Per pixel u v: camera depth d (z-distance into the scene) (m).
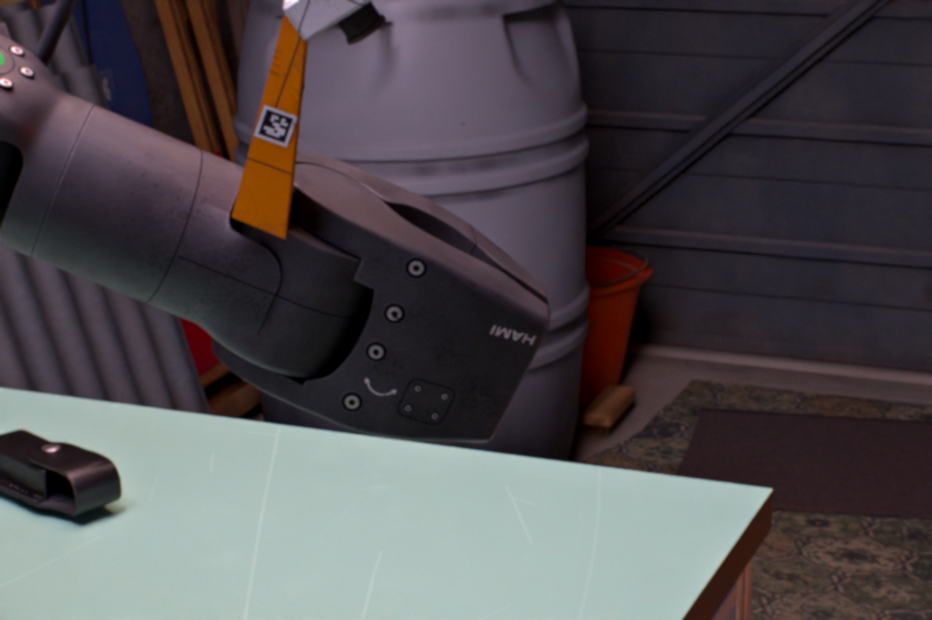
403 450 1.298
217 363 3.583
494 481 1.241
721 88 3.785
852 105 3.690
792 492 3.209
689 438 3.477
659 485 1.226
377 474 1.258
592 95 3.898
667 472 3.323
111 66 3.622
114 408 1.394
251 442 1.320
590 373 3.644
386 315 0.743
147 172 0.728
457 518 1.184
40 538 1.171
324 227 0.735
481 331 0.751
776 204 3.808
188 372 3.048
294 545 1.152
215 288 0.735
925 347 3.769
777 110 3.752
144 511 1.208
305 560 1.130
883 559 2.955
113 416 1.378
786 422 3.528
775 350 3.897
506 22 2.970
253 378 0.760
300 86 0.698
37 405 1.405
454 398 0.763
